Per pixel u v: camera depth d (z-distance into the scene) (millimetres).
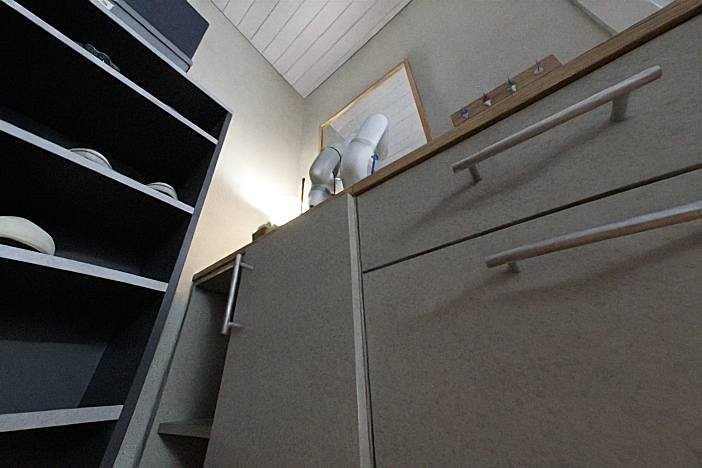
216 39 1448
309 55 1759
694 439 179
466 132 375
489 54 988
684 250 212
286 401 377
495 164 335
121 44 710
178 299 838
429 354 296
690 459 177
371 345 347
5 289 504
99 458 411
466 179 354
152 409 702
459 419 256
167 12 849
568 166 282
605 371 211
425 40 1292
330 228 468
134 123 717
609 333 217
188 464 669
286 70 1837
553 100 322
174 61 792
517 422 230
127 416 436
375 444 296
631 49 294
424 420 274
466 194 345
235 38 1592
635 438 192
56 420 383
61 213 634
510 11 1008
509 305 265
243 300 563
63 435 570
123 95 653
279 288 496
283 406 377
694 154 230
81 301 576
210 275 778
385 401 307
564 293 243
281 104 1738
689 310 199
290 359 404
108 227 687
